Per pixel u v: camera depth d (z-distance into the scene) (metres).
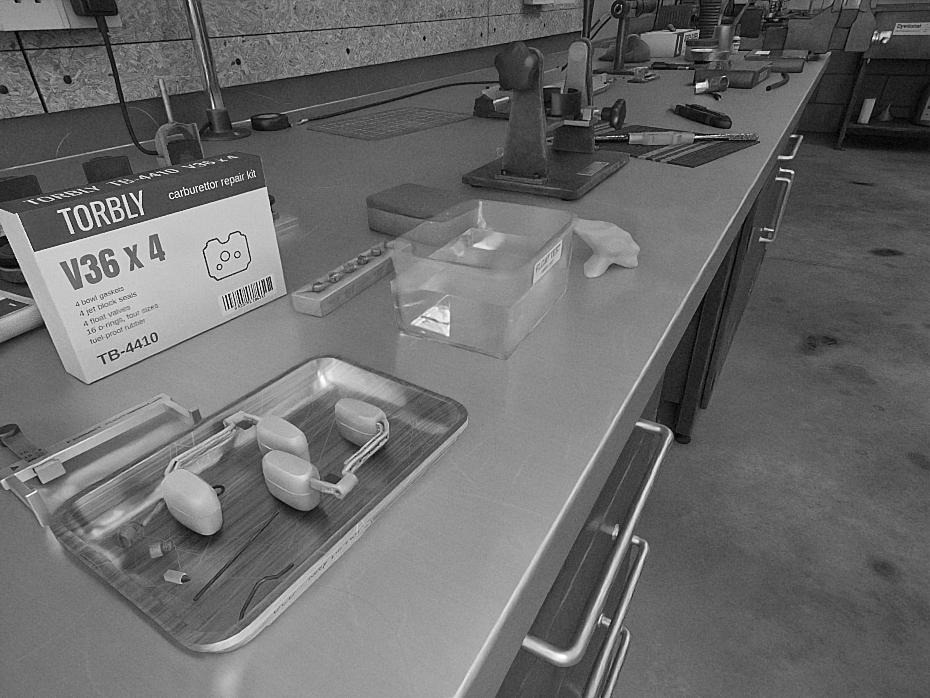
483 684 0.215
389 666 0.206
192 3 0.873
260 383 0.356
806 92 1.276
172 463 0.263
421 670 0.205
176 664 0.208
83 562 0.246
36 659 0.211
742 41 2.540
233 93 1.051
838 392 1.890
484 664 0.210
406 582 0.235
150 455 0.272
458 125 1.038
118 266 0.351
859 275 2.644
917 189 3.710
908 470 1.587
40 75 0.784
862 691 1.098
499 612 0.223
